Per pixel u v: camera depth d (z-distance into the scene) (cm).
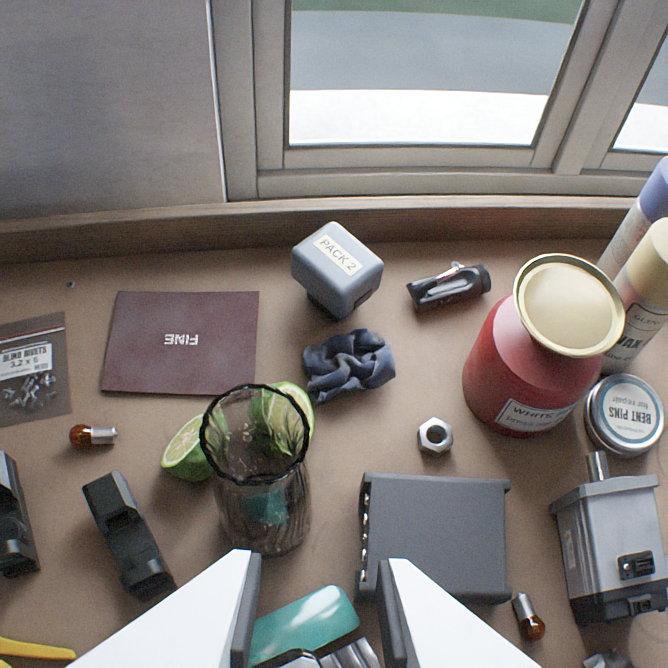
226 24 61.1
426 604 10.0
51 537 54.0
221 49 63.8
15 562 50.0
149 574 47.7
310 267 61.0
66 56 56.4
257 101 72.2
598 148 83.6
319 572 54.7
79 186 72.5
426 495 54.0
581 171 87.2
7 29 52.2
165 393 61.6
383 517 52.8
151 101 63.3
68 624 50.2
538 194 89.5
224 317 65.7
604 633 52.9
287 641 49.6
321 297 62.6
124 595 52.1
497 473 60.4
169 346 63.8
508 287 71.1
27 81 58.0
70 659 47.9
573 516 54.2
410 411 63.0
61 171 69.8
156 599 52.3
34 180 70.3
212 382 62.3
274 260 70.7
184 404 61.7
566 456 61.6
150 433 59.9
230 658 8.8
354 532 56.7
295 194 85.3
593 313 51.9
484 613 53.6
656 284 51.9
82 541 54.1
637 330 57.3
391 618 10.0
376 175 83.6
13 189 70.9
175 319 65.4
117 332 64.2
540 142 82.1
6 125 62.4
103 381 61.3
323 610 51.1
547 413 56.5
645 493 52.3
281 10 61.7
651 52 68.8
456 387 64.6
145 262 69.5
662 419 61.1
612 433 60.0
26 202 73.3
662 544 50.2
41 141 65.4
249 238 69.5
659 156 85.7
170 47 57.7
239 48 64.0
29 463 57.2
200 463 53.8
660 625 53.3
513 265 72.7
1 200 72.2
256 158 80.5
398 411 62.9
